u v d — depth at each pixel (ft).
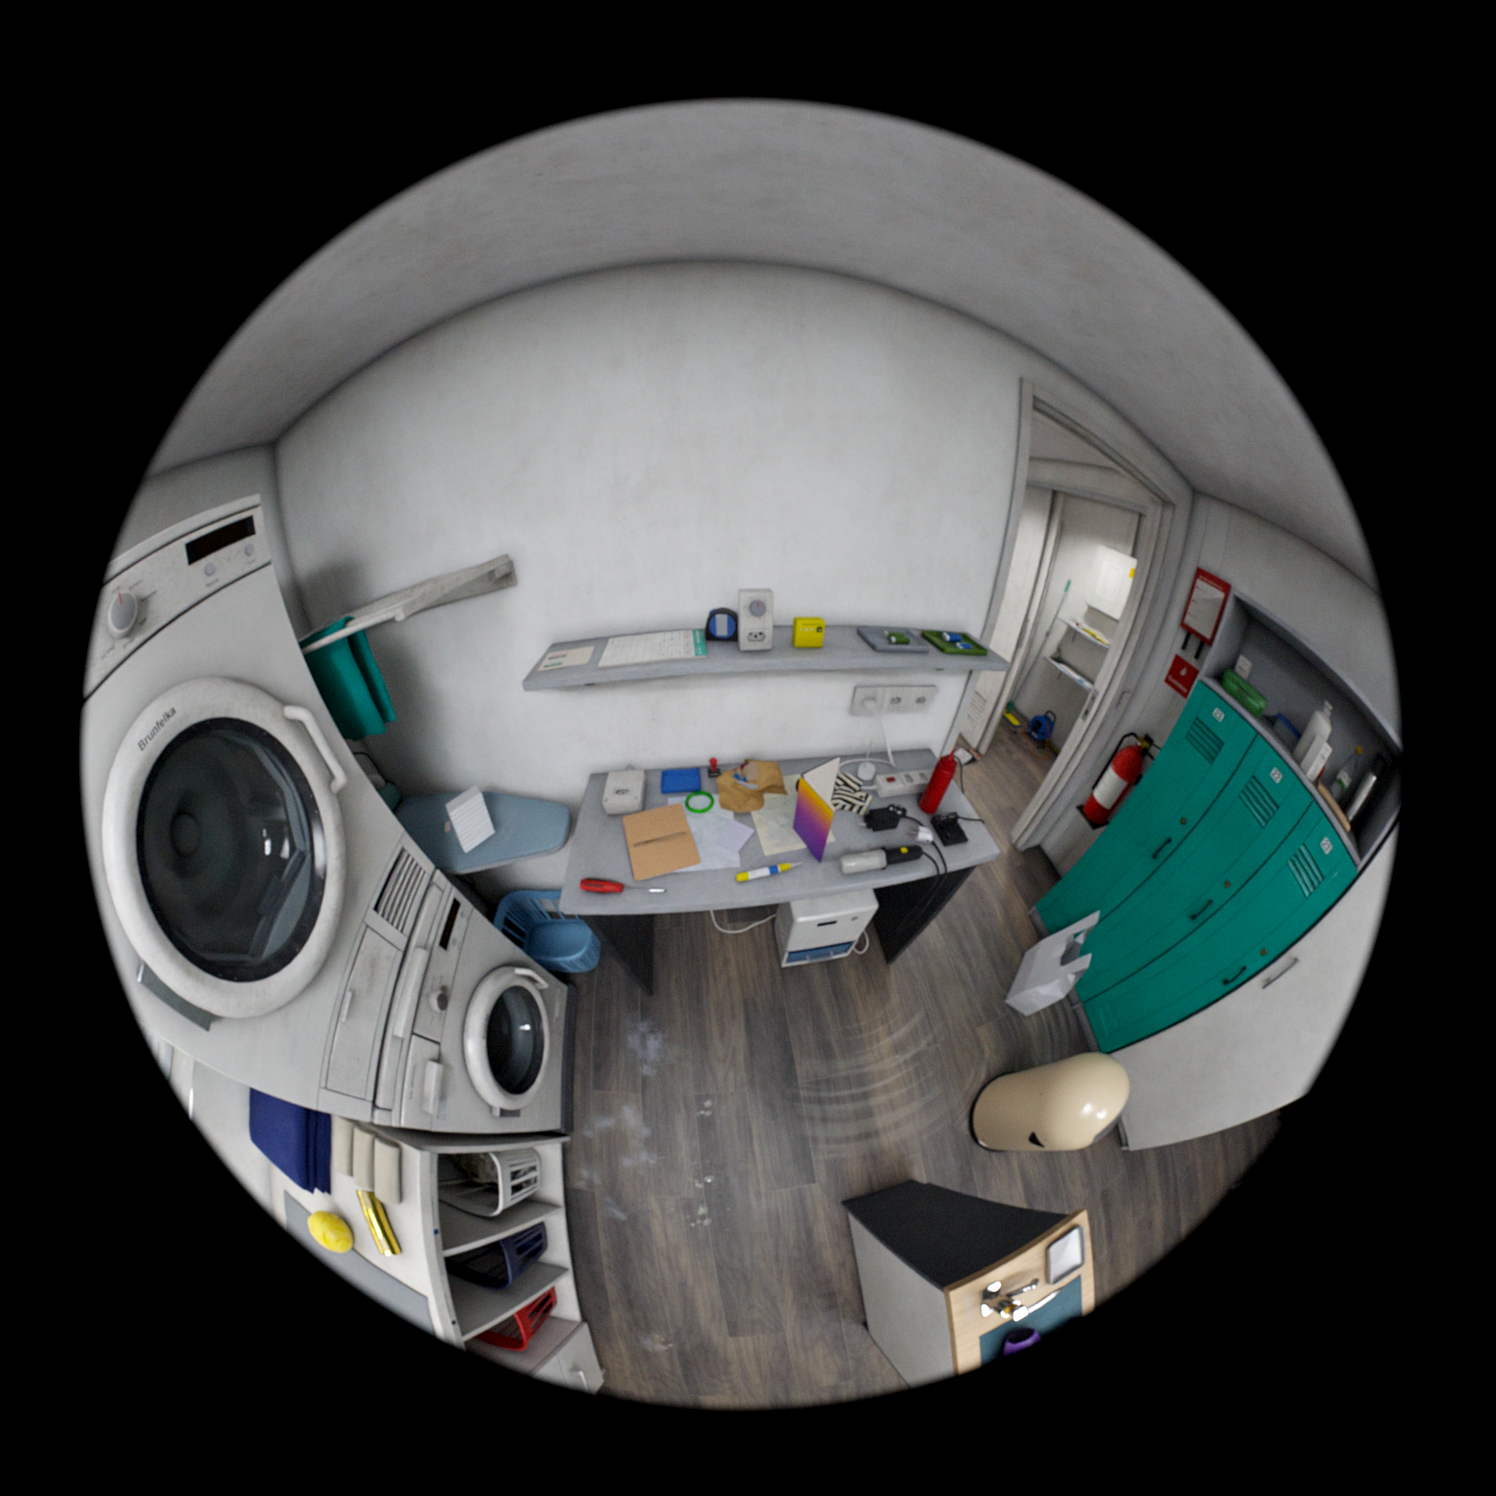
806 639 2.351
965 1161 2.088
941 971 4.382
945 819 2.862
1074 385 1.217
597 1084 3.220
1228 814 1.492
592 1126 2.746
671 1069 3.495
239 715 0.542
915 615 2.783
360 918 1.252
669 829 2.883
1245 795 1.286
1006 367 1.301
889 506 2.192
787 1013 4.125
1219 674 1.812
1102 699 3.865
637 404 1.599
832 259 0.791
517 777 3.395
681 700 3.087
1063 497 4.168
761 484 2.061
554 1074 2.871
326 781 1.092
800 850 2.783
